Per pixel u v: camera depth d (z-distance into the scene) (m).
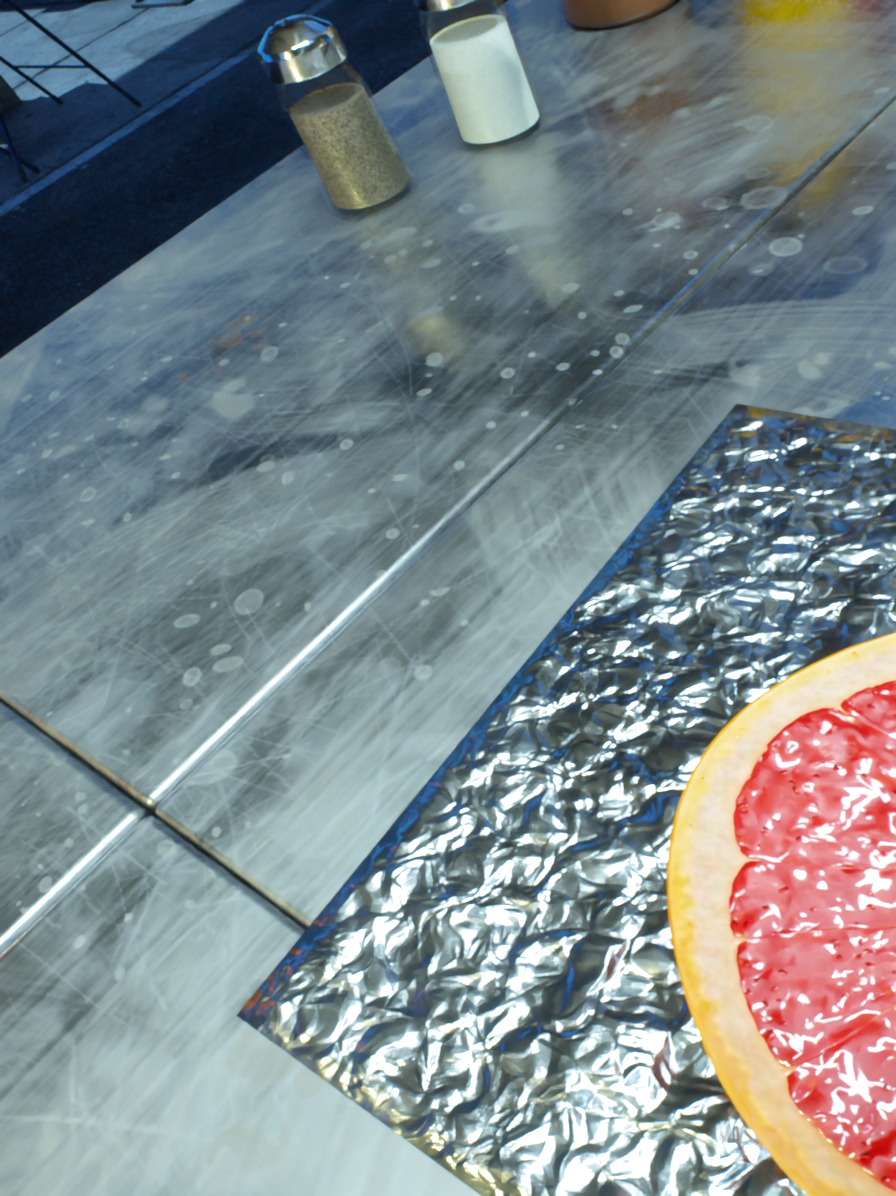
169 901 0.224
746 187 0.354
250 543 0.301
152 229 2.679
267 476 0.321
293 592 0.281
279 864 0.222
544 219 0.380
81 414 0.382
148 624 0.289
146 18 4.201
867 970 0.128
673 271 0.332
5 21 4.960
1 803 0.259
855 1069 0.123
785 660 0.220
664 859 0.197
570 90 0.451
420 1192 0.170
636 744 0.216
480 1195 0.168
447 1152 0.173
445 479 0.294
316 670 0.258
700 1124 0.165
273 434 0.336
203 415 0.356
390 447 0.312
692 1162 0.162
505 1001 0.188
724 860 0.141
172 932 0.218
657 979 0.182
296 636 0.269
